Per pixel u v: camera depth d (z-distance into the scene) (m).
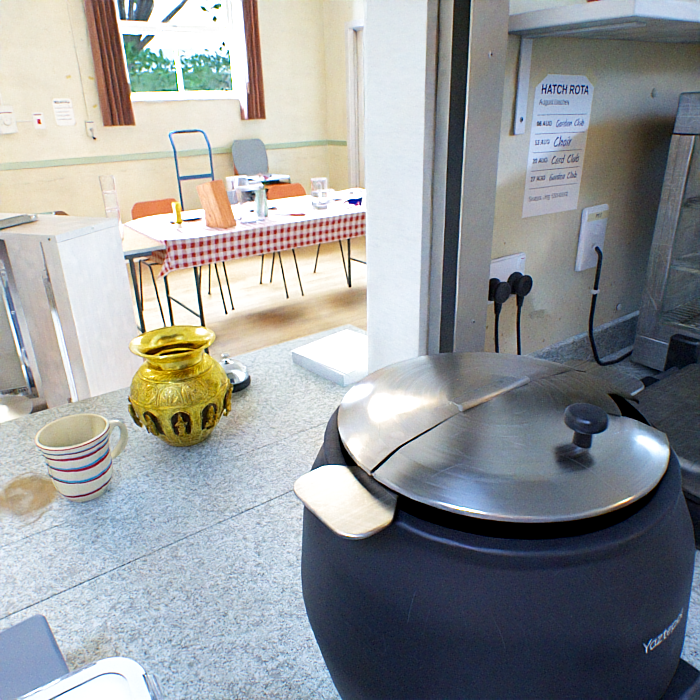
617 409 0.459
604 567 0.369
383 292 0.925
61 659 0.477
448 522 0.390
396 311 0.910
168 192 5.660
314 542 0.458
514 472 0.388
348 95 6.010
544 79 0.869
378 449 0.426
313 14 5.966
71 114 4.977
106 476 0.810
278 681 0.553
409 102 0.774
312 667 0.566
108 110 5.005
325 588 0.447
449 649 0.378
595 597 0.367
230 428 0.983
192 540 0.734
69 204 5.183
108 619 0.625
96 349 1.398
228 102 5.733
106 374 1.440
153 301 4.512
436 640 0.380
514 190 0.909
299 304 4.357
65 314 1.324
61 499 0.817
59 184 5.088
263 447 0.927
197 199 5.850
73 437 0.836
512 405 0.458
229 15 5.531
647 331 1.108
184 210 5.807
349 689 0.456
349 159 6.266
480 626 0.369
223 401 0.916
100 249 1.374
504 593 0.366
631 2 0.632
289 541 0.728
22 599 0.653
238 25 5.446
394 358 0.945
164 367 0.870
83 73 4.937
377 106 0.827
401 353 0.927
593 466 0.393
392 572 0.393
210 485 0.838
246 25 5.486
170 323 4.052
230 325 3.986
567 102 0.916
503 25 0.715
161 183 5.595
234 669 0.566
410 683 0.401
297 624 0.612
